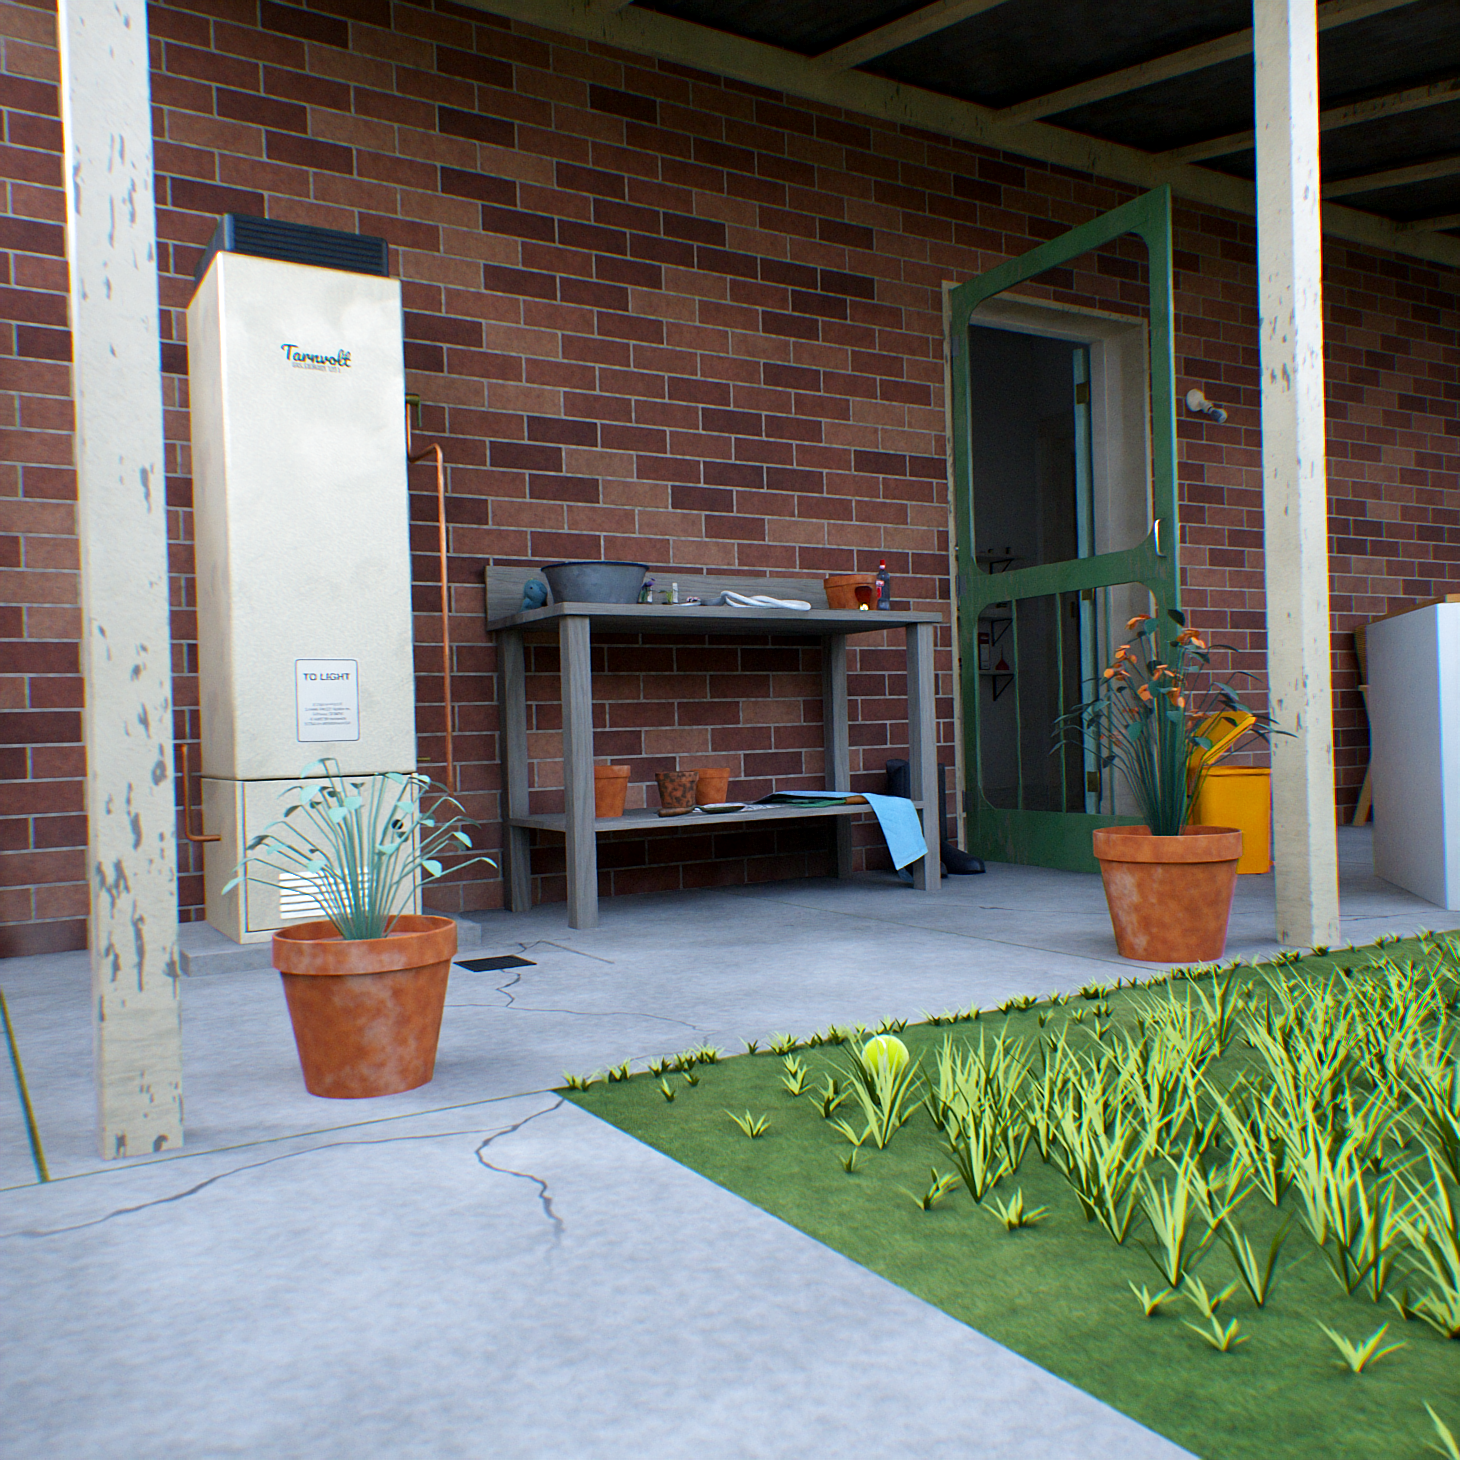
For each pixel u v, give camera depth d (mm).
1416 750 3505
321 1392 1015
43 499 3252
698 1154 1552
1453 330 6350
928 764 3952
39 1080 2003
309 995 1820
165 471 3395
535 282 3927
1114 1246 1250
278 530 3032
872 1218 1336
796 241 4411
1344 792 5878
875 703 4552
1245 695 5547
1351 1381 991
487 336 3847
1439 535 6273
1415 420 6187
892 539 4601
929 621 3938
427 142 3765
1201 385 5434
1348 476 5925
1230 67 4314
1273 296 2832
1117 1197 1377
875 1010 2302
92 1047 2211
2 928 3194
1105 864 2743
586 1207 1387
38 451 3249
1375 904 3410
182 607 3410
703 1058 1967
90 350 1606
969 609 4695
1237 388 5548
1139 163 5204
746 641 4287
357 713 3117
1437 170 5058
